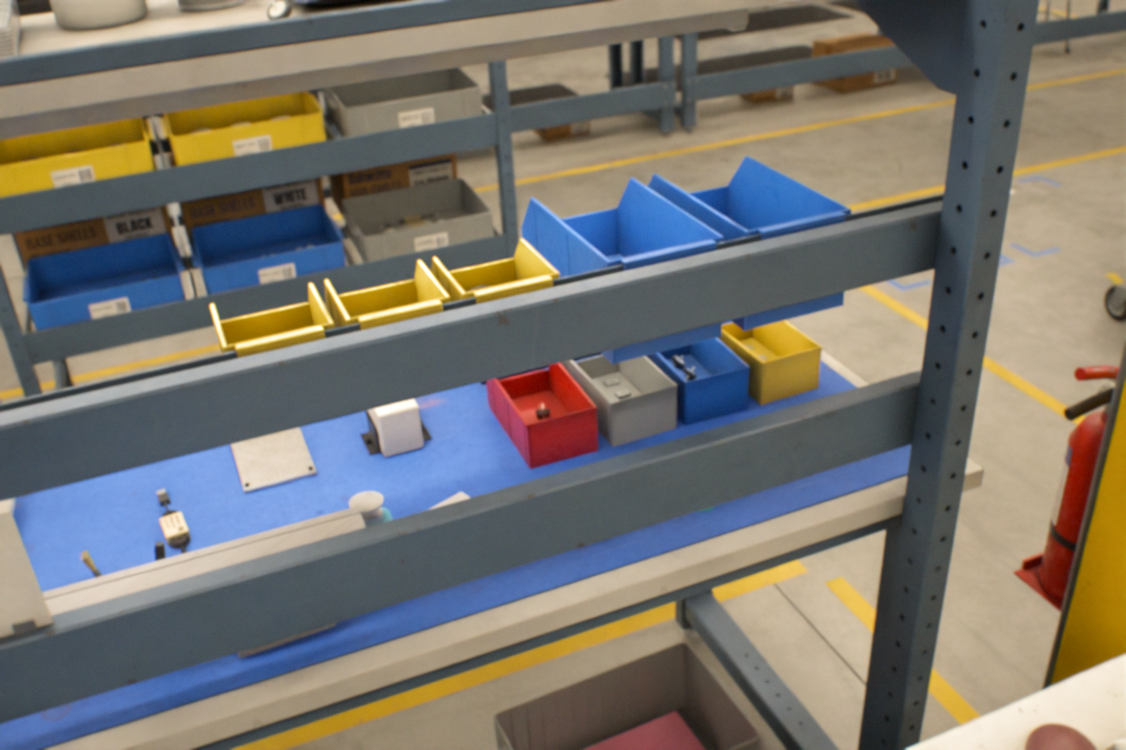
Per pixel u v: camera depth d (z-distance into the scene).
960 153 1.176
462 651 1.242
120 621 1.048
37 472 0.948
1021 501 2.810
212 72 0.857
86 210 2.645
